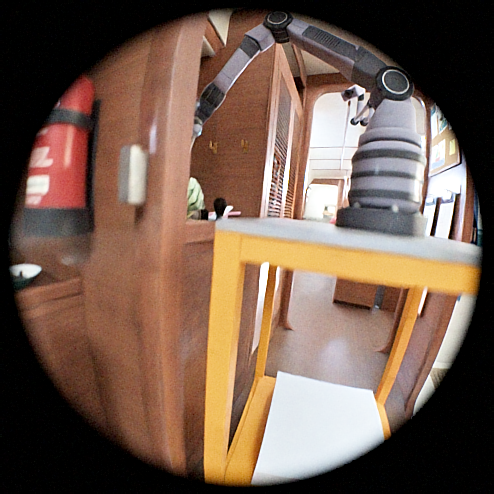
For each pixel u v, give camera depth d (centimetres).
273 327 159.3
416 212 40.9
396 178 38.6
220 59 89.5
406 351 117.1
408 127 38.4
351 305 232.9
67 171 24.4
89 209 29.3
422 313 107.9
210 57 91.3
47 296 29.4
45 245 40.6
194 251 49.1
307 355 142.4
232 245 27.4
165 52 21.3
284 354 141.9
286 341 157.7
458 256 20.0
